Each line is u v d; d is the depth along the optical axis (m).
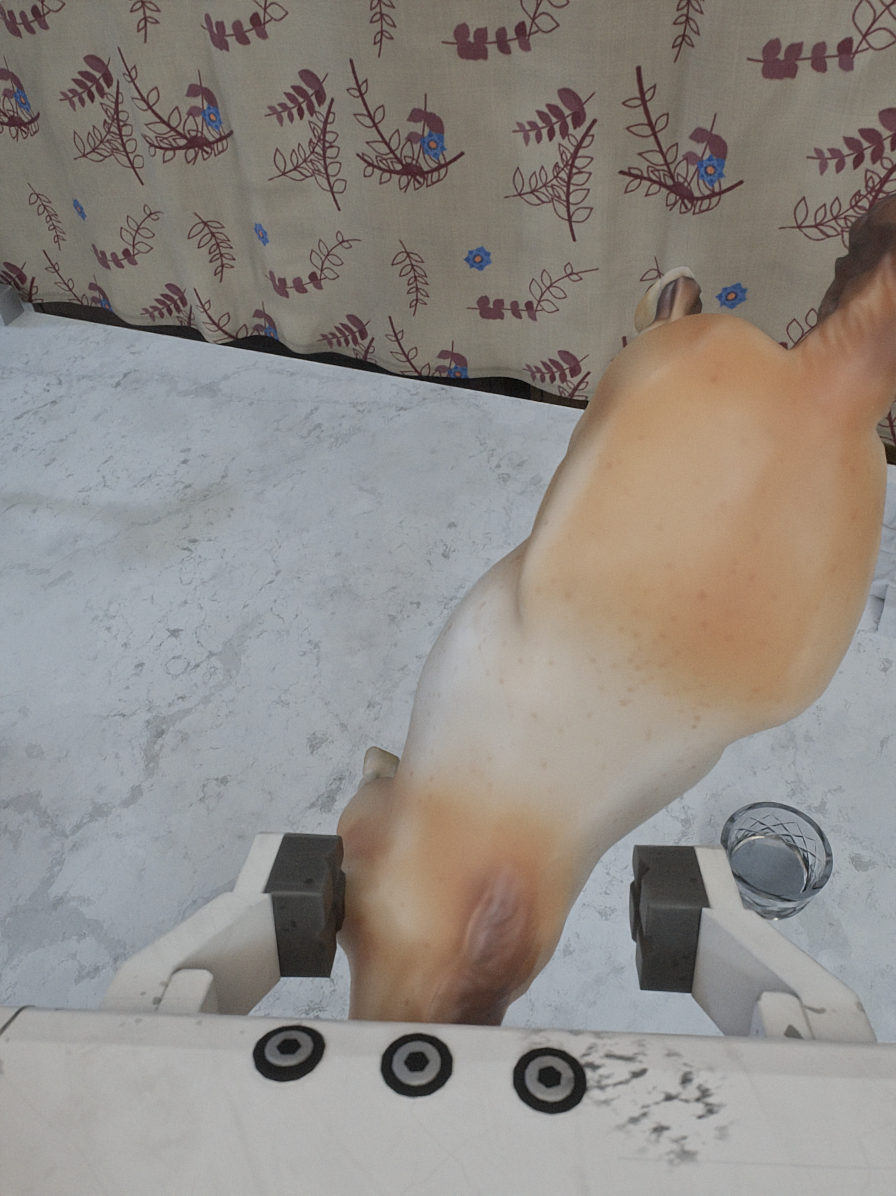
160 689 0.724
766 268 0.757
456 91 0.744
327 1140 0.096
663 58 0.681
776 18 0.620
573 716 0.133
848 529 0.126
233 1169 0.093
